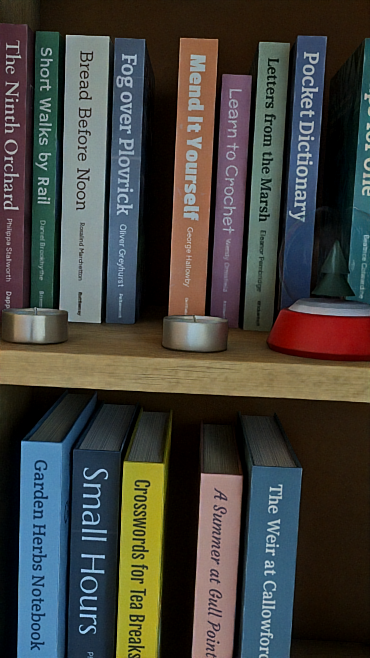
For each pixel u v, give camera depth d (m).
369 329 0.409
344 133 0.531
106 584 0.520
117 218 0.518
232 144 0.516
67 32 0.648
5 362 0.390
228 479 0.507
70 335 0.455
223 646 0.522
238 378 0.388
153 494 0.489
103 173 0.512
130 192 0.516
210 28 0.645
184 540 0.704
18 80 0.484
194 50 0.497
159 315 0.592
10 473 0.618
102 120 0.507
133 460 0.499
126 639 0.503
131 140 0.511
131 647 0.503
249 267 0.516
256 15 0.643
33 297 0.518
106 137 0.510
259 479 0.491
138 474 0.488
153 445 0.537
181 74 0.499
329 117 0.598
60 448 0.485
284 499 0.492
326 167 0.601
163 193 0.664
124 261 0.522
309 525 0.699
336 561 0.703
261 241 0.513
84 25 0.647
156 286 0.674
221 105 0.513
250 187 0.515
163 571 0.592
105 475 0.510
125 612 0.500
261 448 0.542
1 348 0.394
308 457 0.691
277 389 0.388
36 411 0.692
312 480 0.693
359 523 0.697
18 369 0.390
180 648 0.687
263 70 0.499
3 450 0.591
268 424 0.613
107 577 0.520
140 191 0.524
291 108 0.493
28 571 0.497
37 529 0.493
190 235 0.512
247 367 0.387
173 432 0.691
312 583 0.706
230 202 0.521
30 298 0.518
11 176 0.492
